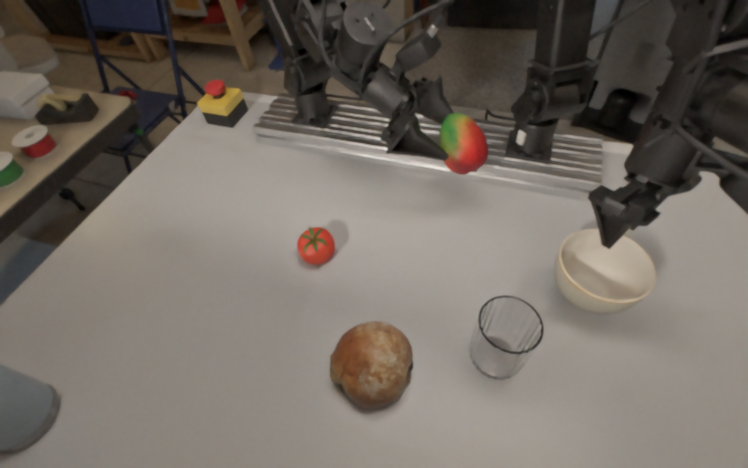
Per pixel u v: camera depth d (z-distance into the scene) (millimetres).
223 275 604
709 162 361
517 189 653
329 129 738
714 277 523
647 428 424
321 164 740
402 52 487
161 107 1544
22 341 568
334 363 460
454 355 493
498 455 422
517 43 2443
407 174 700
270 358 515
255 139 807
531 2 2394
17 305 608
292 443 450
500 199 643
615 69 1635
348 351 452
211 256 630
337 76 547
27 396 455
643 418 430
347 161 737
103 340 556
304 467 434
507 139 671
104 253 656
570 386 458
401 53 489
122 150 1408
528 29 2535
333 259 602
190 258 631
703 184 621
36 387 473
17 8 2889
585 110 1938
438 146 538
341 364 452
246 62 2505
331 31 509
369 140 717
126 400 499
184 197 721
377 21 478
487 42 2486
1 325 588
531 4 2403
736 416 423
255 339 533
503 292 540
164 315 571
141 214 705
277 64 2570
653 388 448
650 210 375
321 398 477
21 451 474
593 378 460
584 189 615
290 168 741
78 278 629
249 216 675
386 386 433
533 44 2417
